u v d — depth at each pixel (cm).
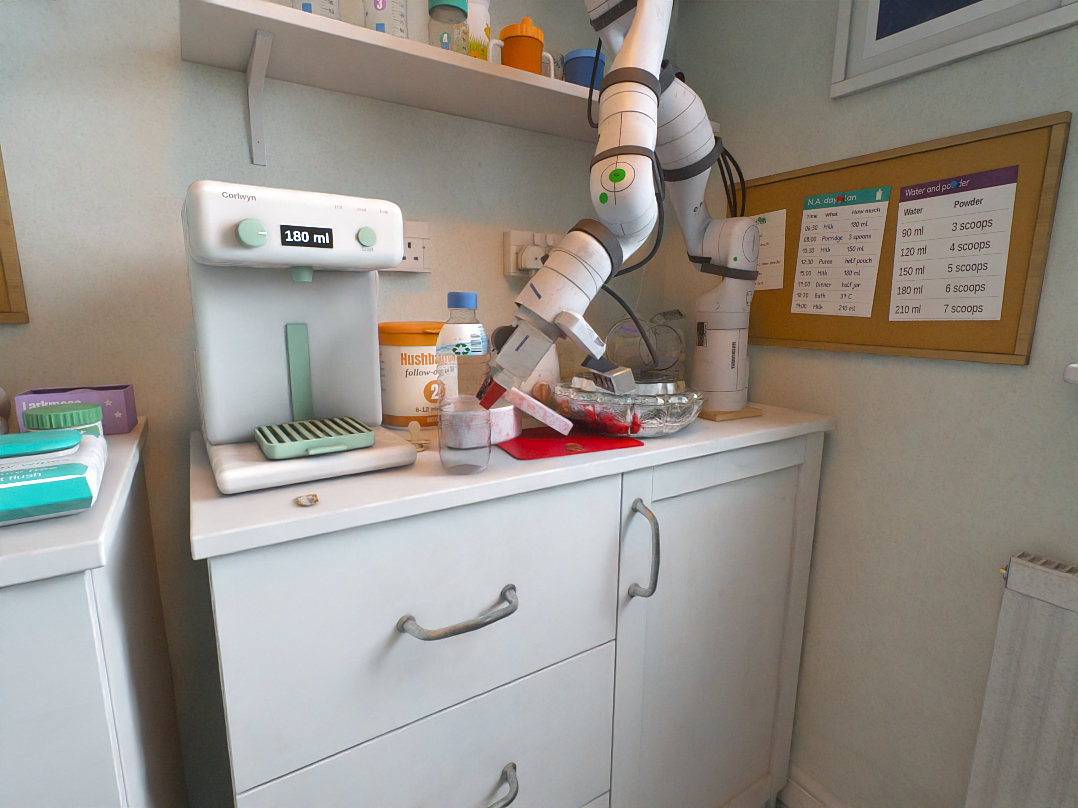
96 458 47.5
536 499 66.1
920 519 89.9
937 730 90.7
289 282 65.2
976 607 84.4
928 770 92.5
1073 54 69.8
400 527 57.2
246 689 51.4
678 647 86.8
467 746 66.5
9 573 36.1
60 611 38.9
